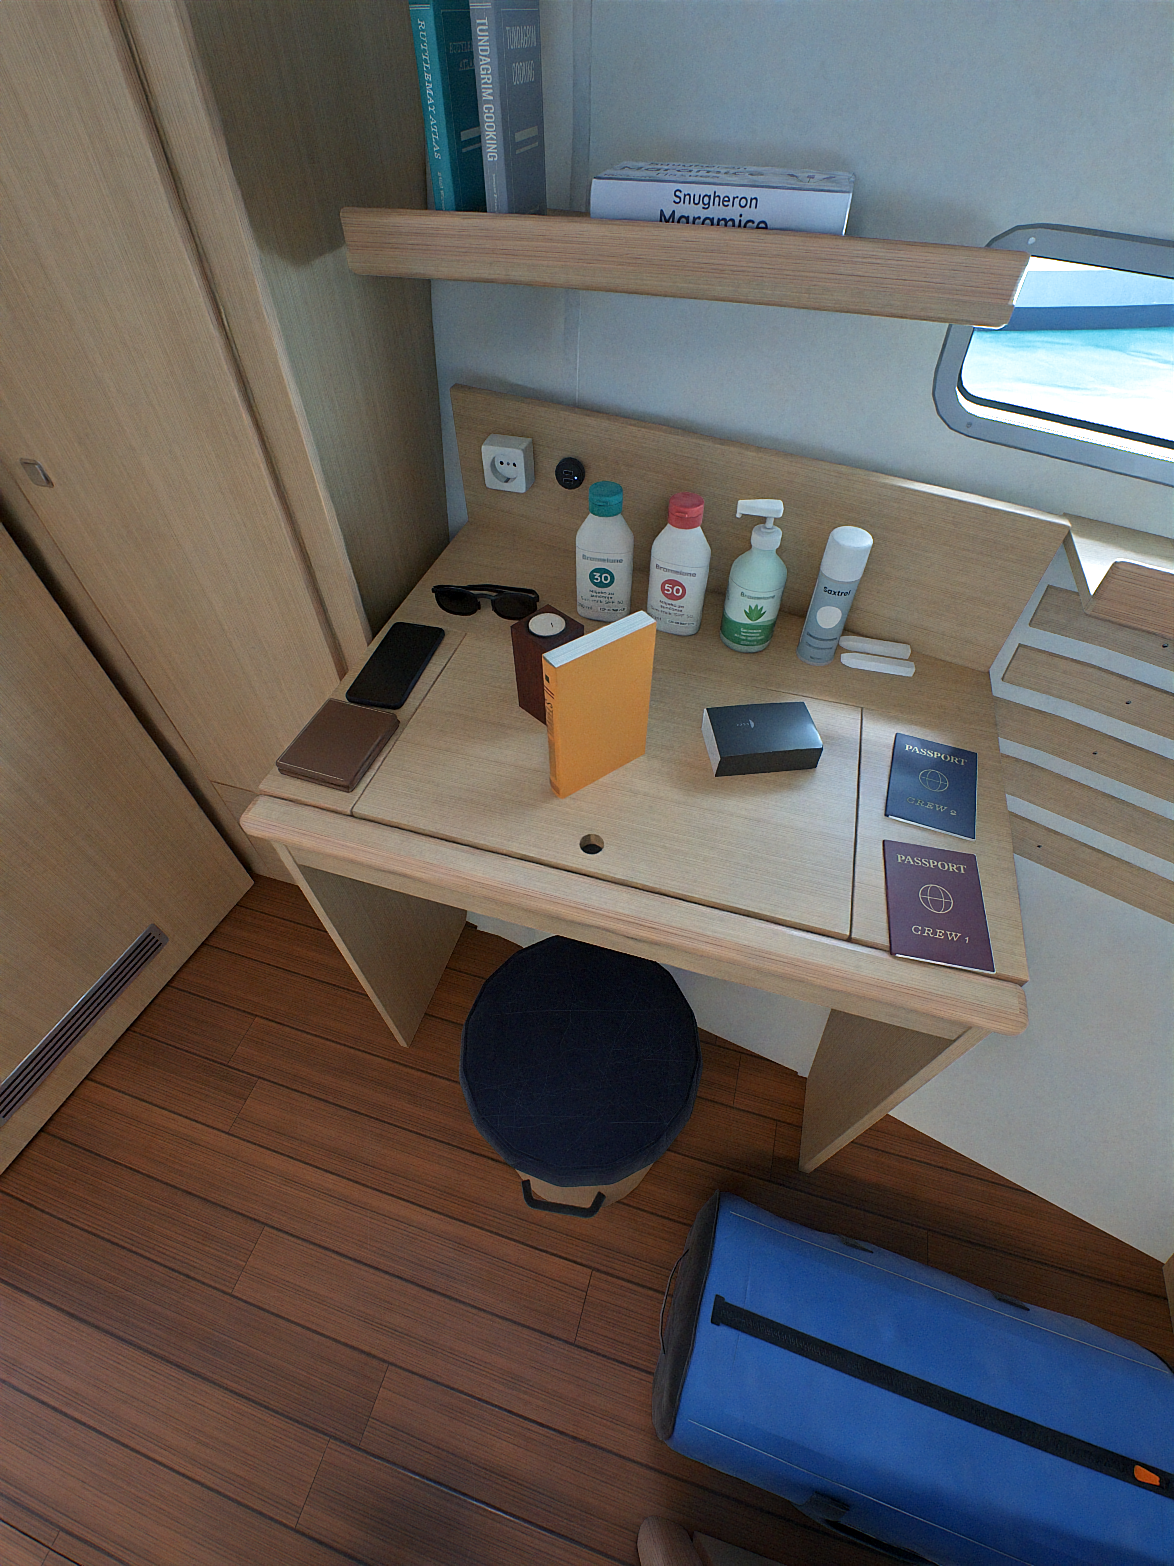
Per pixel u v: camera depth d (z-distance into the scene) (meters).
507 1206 1.099
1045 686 0.822
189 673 1.002
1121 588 0.594
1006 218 0.619
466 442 0.963
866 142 0.636
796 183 0.560
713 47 0.643
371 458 0.863
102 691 1.020
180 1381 0.952
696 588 0.820
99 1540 0.842
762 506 0.730
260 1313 1.006
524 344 0.890
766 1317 0.785
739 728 0.721
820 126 0.644
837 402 0.761
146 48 0.462
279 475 0.711
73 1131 1.169
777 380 0.777
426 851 0.665
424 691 0.814
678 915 0.618
